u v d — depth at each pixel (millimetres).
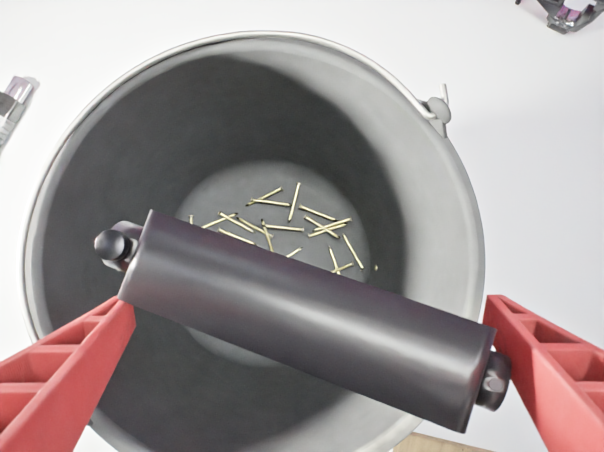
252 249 102
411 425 290
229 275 102
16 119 551
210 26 583
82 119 292
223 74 338
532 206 586
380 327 96
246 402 414
